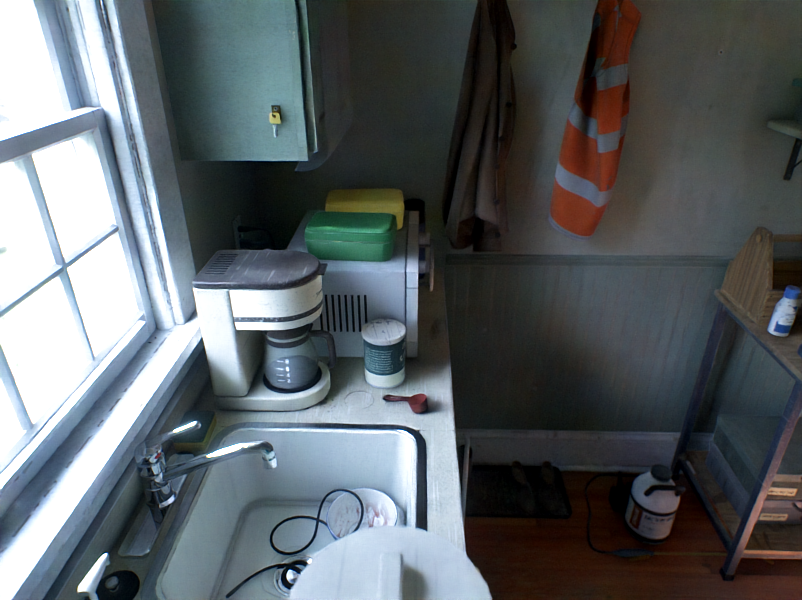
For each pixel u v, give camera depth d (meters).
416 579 0.578
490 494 2.227
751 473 1.859
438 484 1.081
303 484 1.276
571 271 1.962
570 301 2.014
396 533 0.629
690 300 1.995
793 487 1.832
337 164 1.816
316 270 1.175
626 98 1.601
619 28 1.493
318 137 1.280
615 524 2.100
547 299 2.014
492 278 1.985
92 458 0.883
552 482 2.199
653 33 1.608
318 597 0.562
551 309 2.033
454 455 1.150
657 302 2.004
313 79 1.214
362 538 0.623
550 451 2.318
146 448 0.974
